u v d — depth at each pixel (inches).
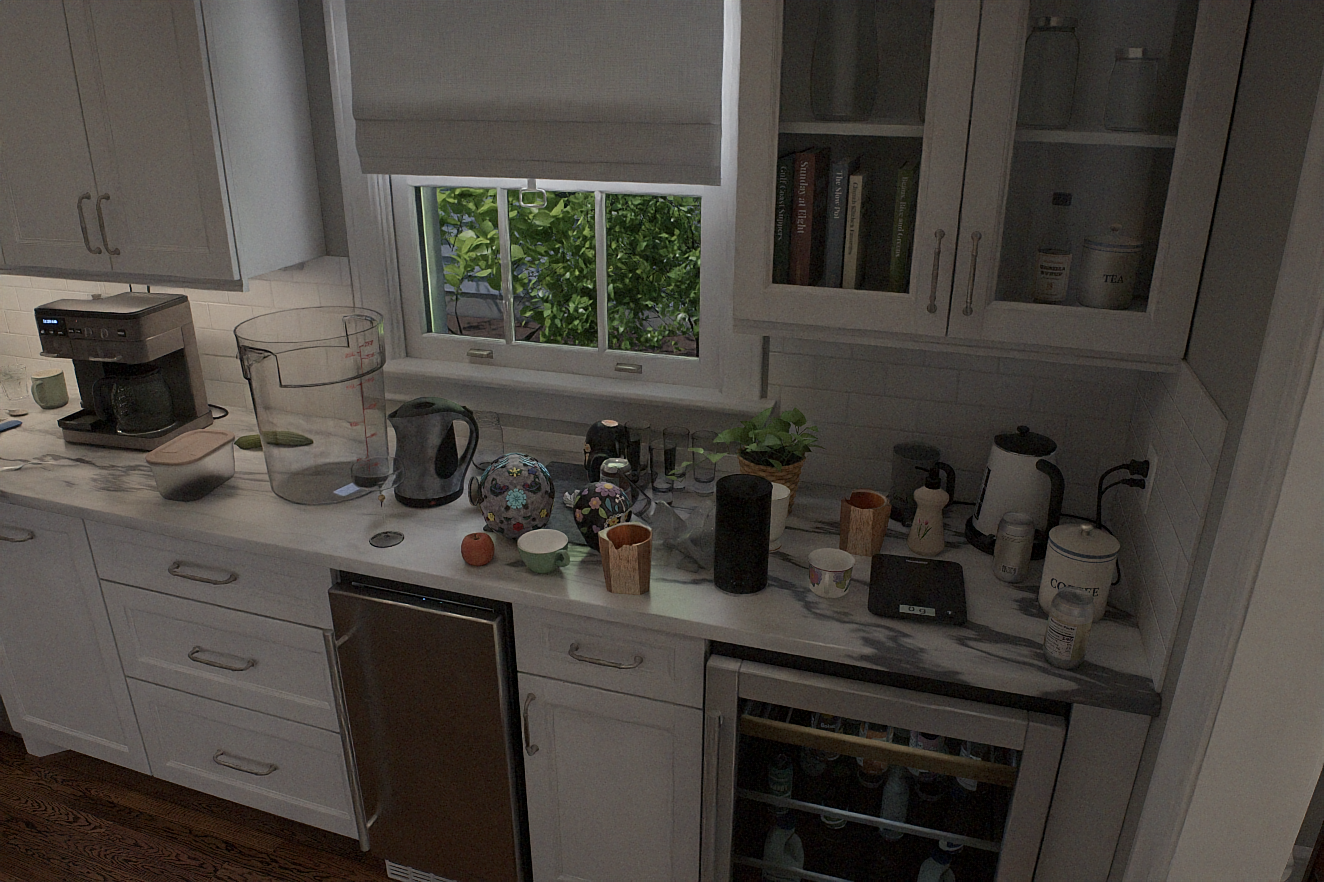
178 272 82.18
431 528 75.52
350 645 73.58
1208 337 54.52
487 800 75.11
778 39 60.07
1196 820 46.79
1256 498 41.11
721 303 81.64
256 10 78.53
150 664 85.42
